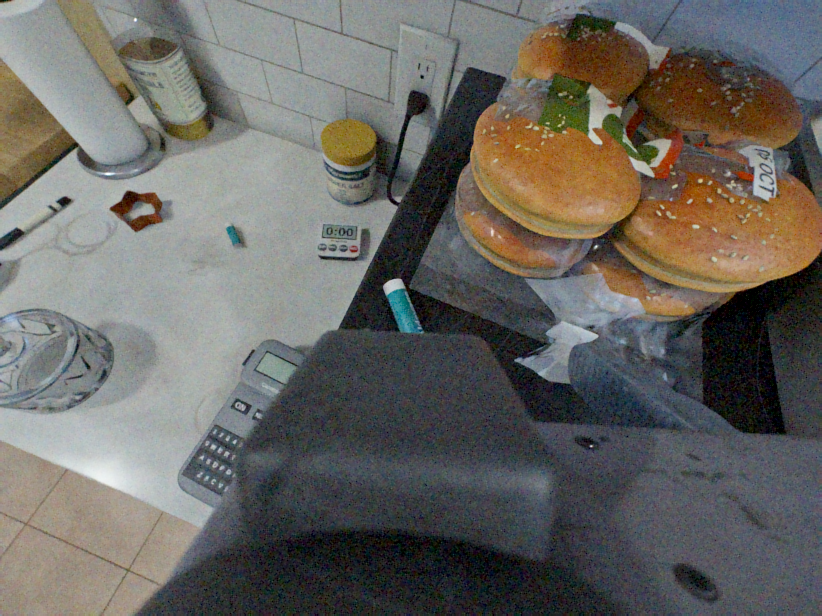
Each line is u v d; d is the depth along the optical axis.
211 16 0.533
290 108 0.628
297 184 0.654
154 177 0.630
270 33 0.523
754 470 0.061
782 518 0.051
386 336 0.060
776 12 0.331
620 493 0.055
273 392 0.434
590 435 0.069
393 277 0.249
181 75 0.582
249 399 0.443
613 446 0.066
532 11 0.392
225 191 0.631
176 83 0.581
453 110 0.339
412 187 0.289
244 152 0.677
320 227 0.591
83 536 1.112
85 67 0.504
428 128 0.563
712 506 0.053
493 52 0.440
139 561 1.097
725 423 0.095
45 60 0.467
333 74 0.542
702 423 0.094
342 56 0.513
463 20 0.422
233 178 0.646
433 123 0.547
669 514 0.051
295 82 0.579
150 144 0.647
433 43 0.450
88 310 0.511
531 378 0.225
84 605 1.042
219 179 0.642
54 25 0.456
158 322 0.512
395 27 0.455
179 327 0.512
